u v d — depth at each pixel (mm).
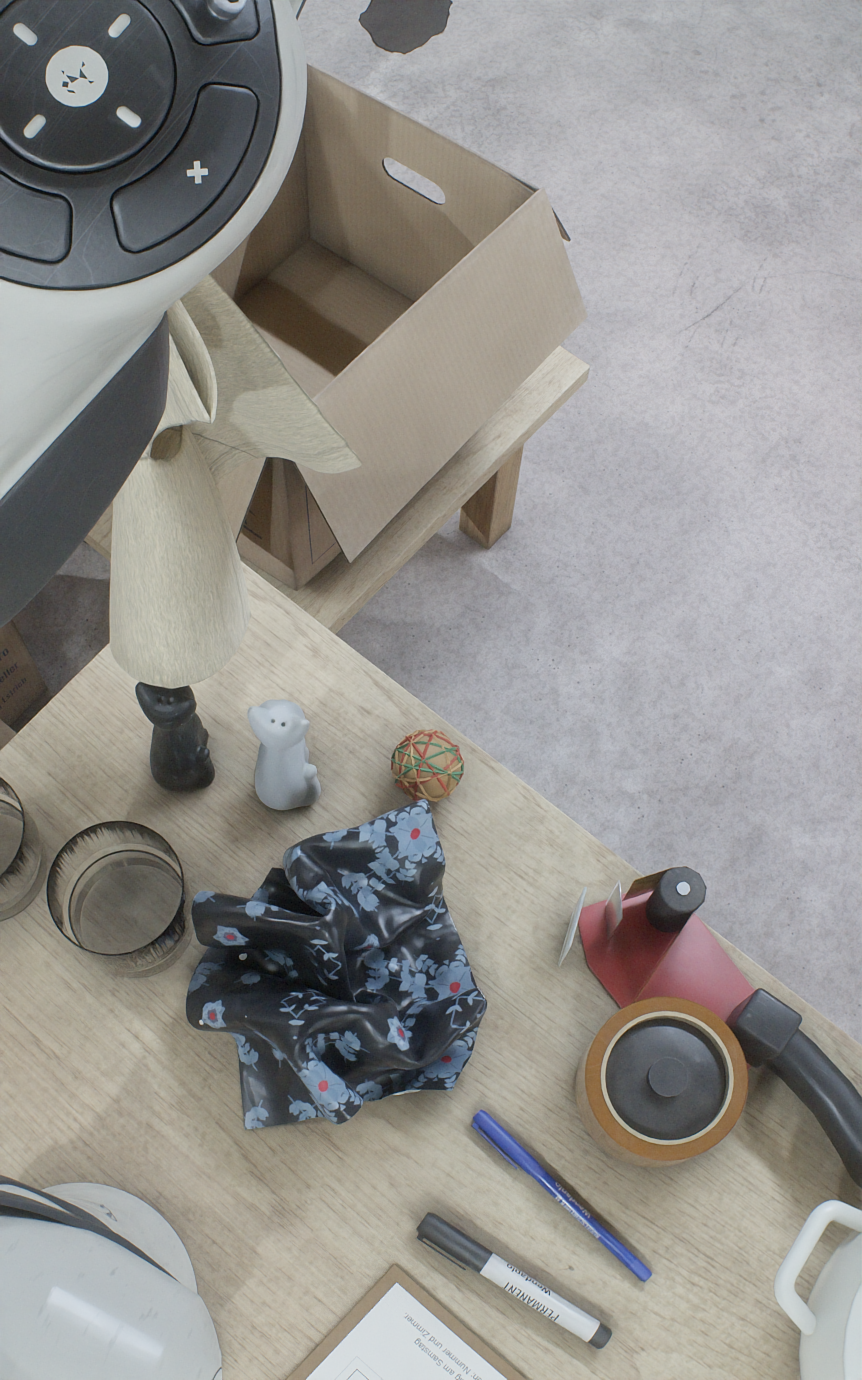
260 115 212
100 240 207
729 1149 825
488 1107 834
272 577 1486
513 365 1366
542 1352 772
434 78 2334
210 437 812
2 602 275
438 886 873
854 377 2076
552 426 2015
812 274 2163
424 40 2380
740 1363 769
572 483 1974
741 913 1714
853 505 1975
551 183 2228
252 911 807
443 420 1318
